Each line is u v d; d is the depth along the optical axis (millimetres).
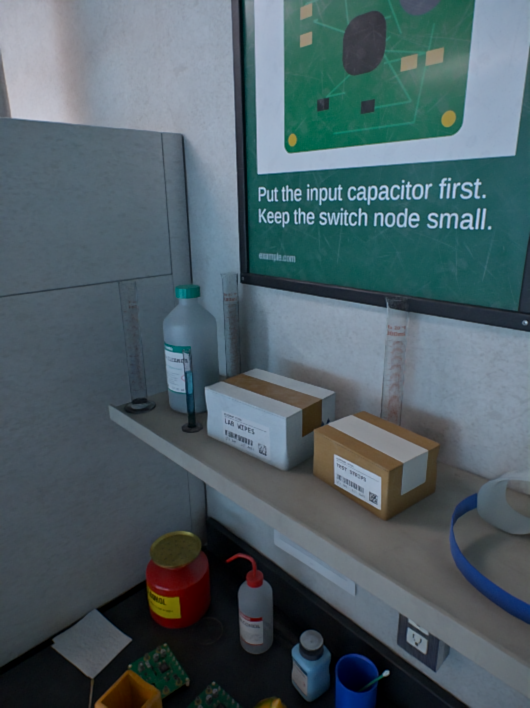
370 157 671
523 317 563
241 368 1004
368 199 688
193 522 1219
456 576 485
